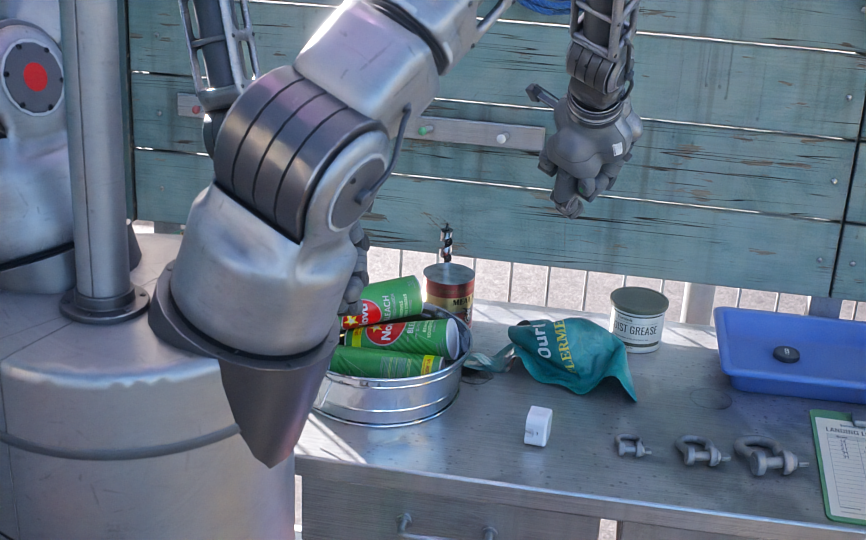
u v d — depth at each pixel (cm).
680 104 205.8
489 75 210.0
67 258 119.2
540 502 166.6
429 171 218.9
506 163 215.7
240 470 114.6
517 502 167.3
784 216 210.5
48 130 121.4
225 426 111.3
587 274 231.6
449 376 181.1
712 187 210.4
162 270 115.6
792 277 213.8
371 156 103.0
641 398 191.4
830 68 198.9
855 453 177.1
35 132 120.0
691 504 163.8
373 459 170.9
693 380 197.9
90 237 111.7
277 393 111.5
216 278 106.1
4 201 117.8
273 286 105.0
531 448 175.7
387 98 103.6
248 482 116.1
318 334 112.1
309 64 105.1
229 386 109.6
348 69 104.0
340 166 100.6
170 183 229.2
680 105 205.9
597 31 152.5
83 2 103.1
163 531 111.5
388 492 173.9
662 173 211.1
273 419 113.7
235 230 106.0
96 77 106.0
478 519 172.9
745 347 209.5
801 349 209.7
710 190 210.7
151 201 231.4
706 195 211.2
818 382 189.4
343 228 106.9
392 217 223.5
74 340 109.8
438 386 180.0
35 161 118.3
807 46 198.4
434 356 186.8
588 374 193.6
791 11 196.7
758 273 214.7
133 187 230.8
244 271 104.6
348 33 105.3
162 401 106.3
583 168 173.9
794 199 208.5
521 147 213.1
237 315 106.9
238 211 105.7
